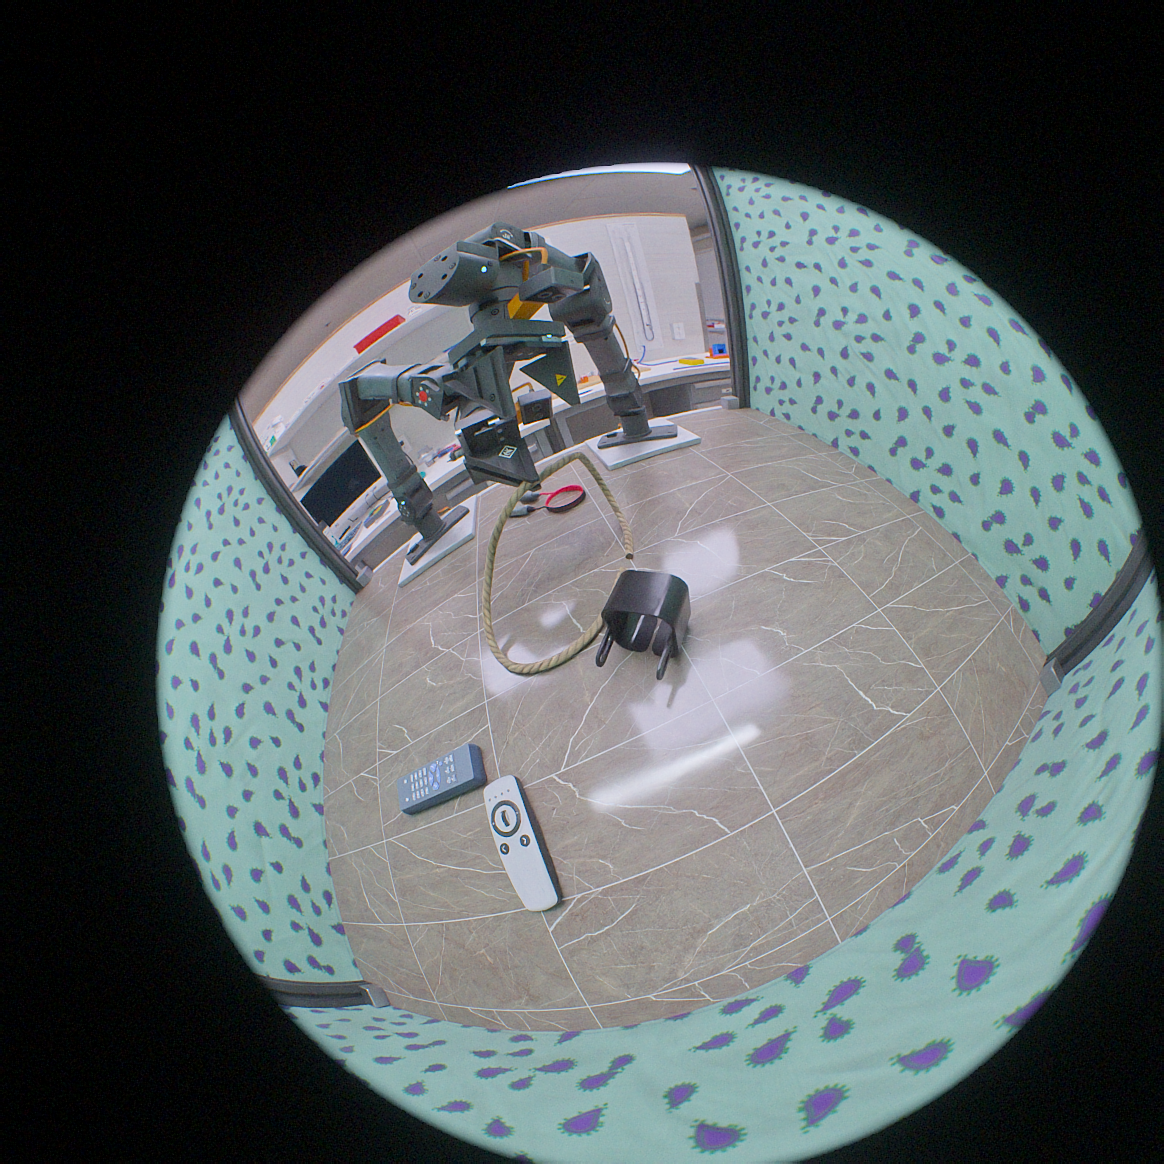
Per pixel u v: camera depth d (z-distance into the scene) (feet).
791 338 1.264
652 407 4.969
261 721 0.712
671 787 0.909
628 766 0.959
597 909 0.761
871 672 0.960
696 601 1.208
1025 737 0.672
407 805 0.913
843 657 1.004
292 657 1.101
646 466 1.802
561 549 1.505
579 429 4.953
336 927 0.612
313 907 0.543
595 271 0.579
